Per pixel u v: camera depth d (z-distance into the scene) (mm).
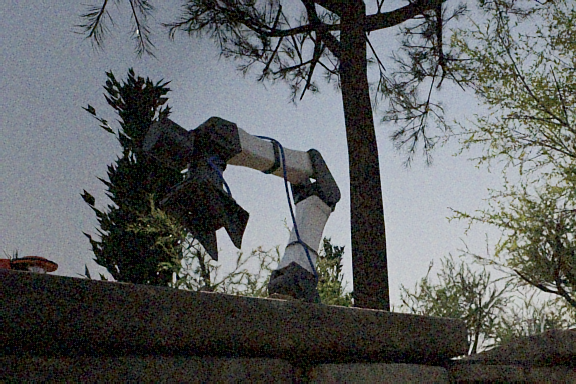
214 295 685
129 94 14255
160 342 627
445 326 1015
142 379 607
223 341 683
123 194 13659
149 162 13761
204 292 678
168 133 911
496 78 7484
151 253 13328
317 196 1180
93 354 595
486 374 1116
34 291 548
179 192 899
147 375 612
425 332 968
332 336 807
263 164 1099
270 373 727
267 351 748
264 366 722
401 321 924
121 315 597
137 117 14520
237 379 691
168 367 631
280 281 1062
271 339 732
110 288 596
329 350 811
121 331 594
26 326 538
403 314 939
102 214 13380
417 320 957
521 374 1215
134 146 13743
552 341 1338
